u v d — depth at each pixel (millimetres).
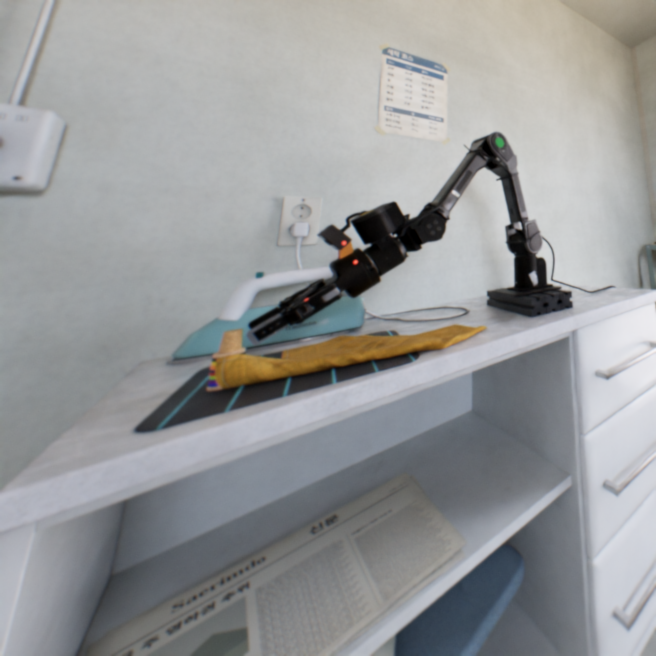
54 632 334
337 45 913
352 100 911
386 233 569
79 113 587
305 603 444
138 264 599
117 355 564
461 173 708
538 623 683
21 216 527
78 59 598
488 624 592
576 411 683
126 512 534
